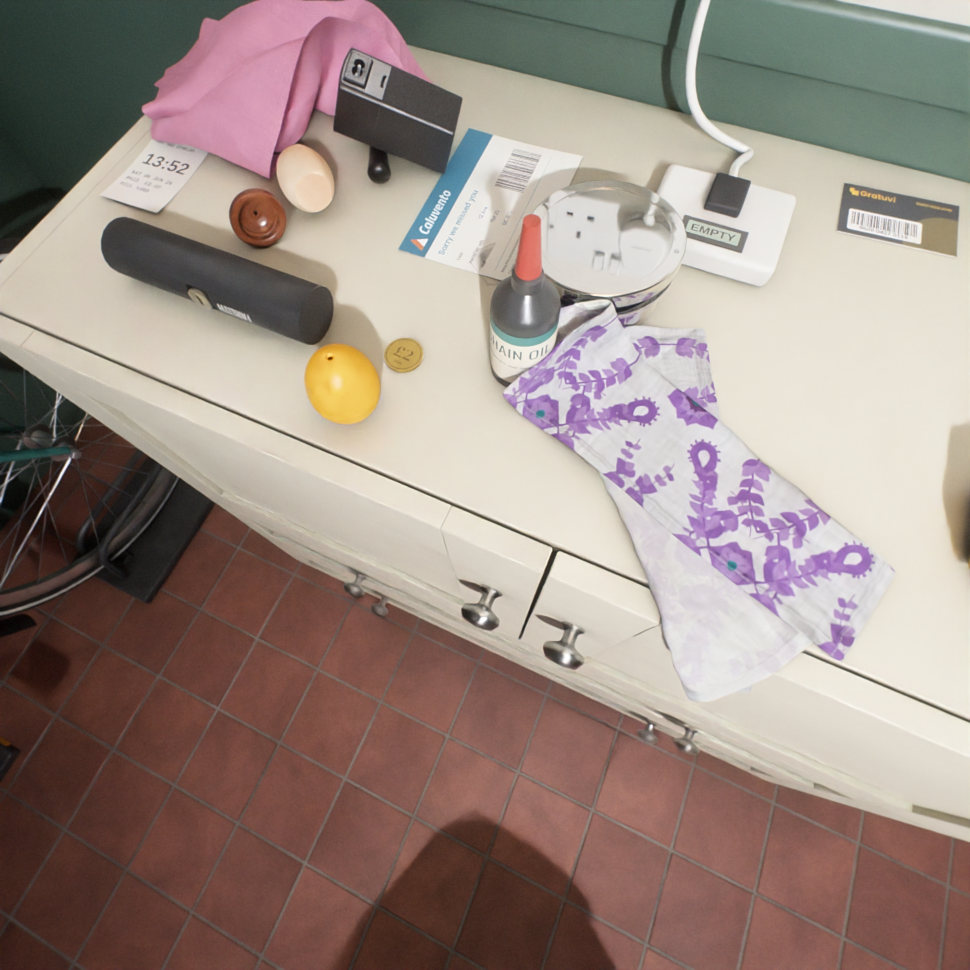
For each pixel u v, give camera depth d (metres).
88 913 1.000
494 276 0.415
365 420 0.372
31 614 1.216
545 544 0.344
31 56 0.781
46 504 0.979
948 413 0.358
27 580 1.246
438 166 0.448
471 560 0.385
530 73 0.506
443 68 0.513
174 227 0.448
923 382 0.368
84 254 0.440
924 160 0.436
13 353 0.444
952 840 0.998
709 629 0.310
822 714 0.340
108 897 1.009
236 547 1.261
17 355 0.444
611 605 0.325
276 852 1.026
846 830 1.008
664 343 0.385
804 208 0.431
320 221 0.444
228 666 1.158
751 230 0.395
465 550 0.364
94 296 0.423
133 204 0.455
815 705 0.328
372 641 1.167
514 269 0.299
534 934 0.965
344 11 0.494
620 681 0.624
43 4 0.685
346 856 1.020
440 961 0.955
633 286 0.341
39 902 1.009
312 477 0.370
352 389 0.328
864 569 0.316
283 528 0.731
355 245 0.433
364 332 0.400
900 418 0.358
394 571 0.664
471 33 0.497
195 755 1.095
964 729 0.290
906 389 0.366
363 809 1.048
